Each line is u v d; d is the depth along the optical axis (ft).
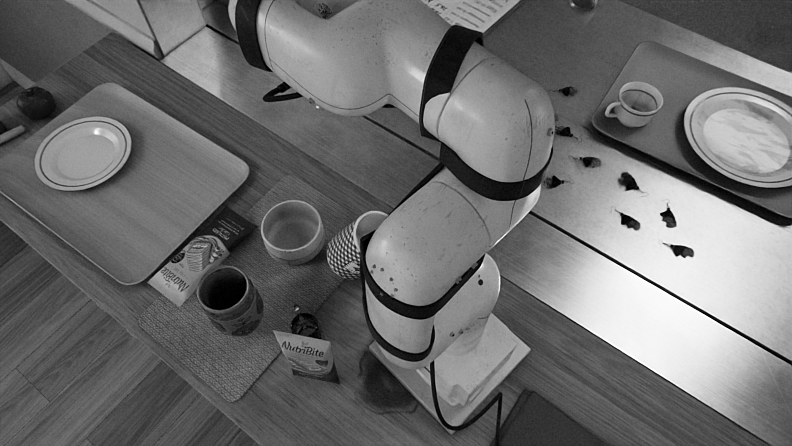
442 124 1.405
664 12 8.918
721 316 3.075
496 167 1.389
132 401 5.784
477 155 1.382
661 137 3.705
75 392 5.829
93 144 3.639
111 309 3.085
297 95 1.796
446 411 2.759
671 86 3.943
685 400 2.842
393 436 2.749
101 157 3.585
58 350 6.058
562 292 3.140
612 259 3.272
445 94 1.370
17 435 5.609
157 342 2.990
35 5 5.153
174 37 4.073
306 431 2.760
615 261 3.268
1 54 7.607
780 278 3.195
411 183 3.519
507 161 1.369
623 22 4.304
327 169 3.579
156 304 3.086
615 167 3.594
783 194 3.475
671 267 3.228
